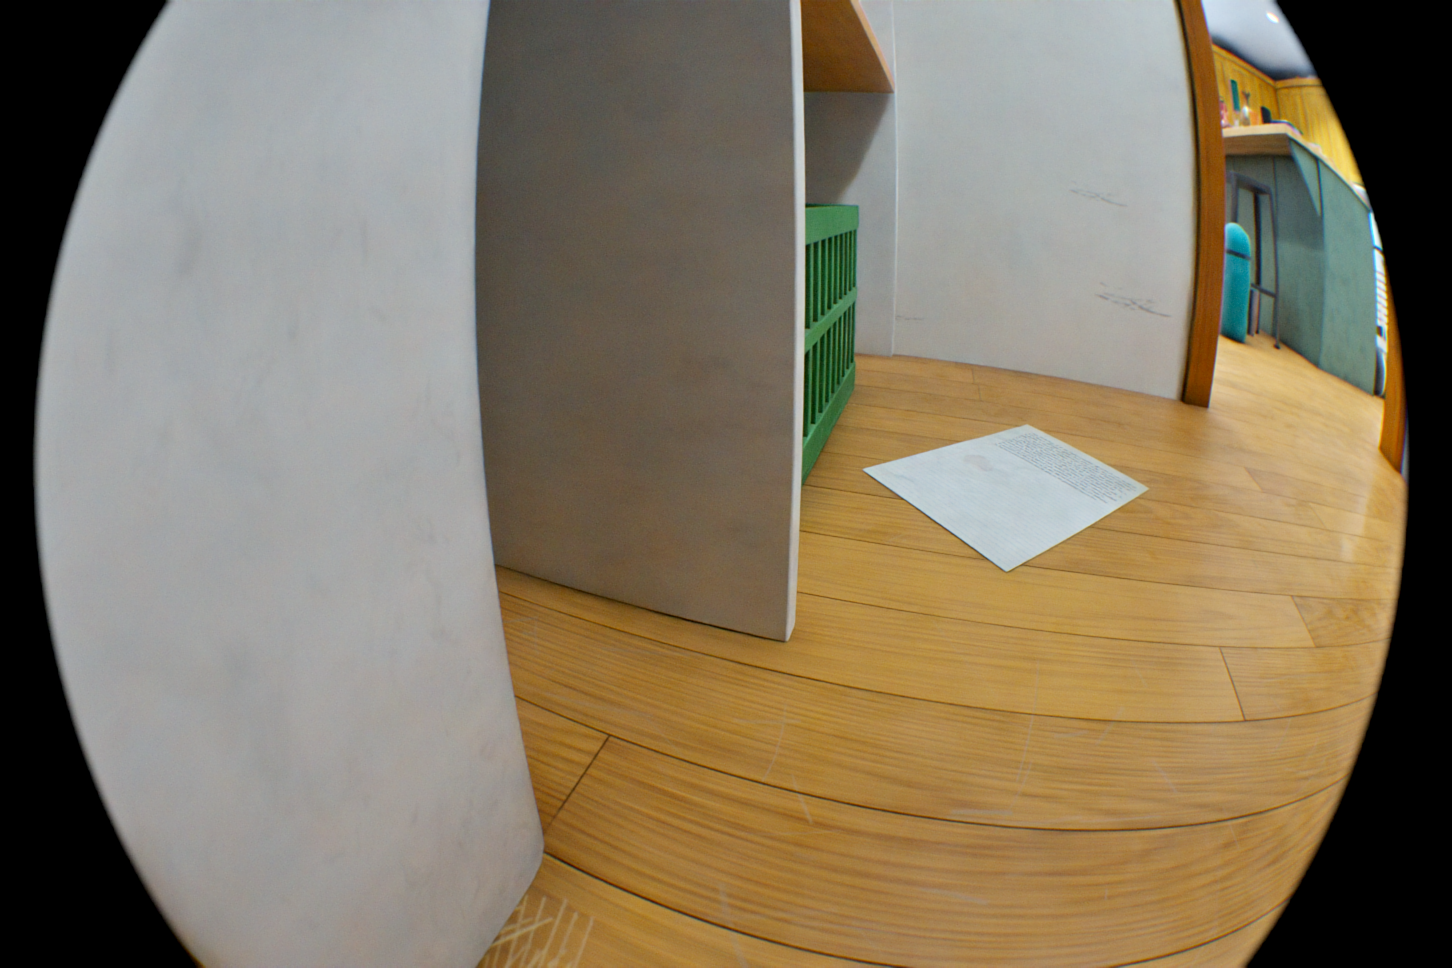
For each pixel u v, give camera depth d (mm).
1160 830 207
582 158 324
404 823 146
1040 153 814
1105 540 469
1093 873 202
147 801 53
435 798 162
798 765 298
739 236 309
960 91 830
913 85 857
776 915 218
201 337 76
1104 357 885
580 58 301
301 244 97
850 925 210
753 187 296
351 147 103
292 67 78
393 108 111
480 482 182
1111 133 743
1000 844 234
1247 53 2533
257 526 96
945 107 851
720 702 343
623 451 383
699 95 287
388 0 96
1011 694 326
